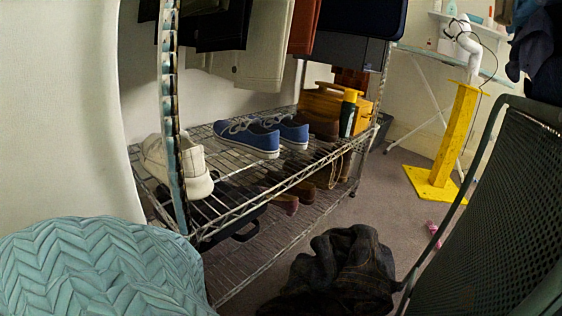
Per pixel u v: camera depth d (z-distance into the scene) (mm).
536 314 54
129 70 521
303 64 1098
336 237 603
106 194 273
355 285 386
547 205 107
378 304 364
